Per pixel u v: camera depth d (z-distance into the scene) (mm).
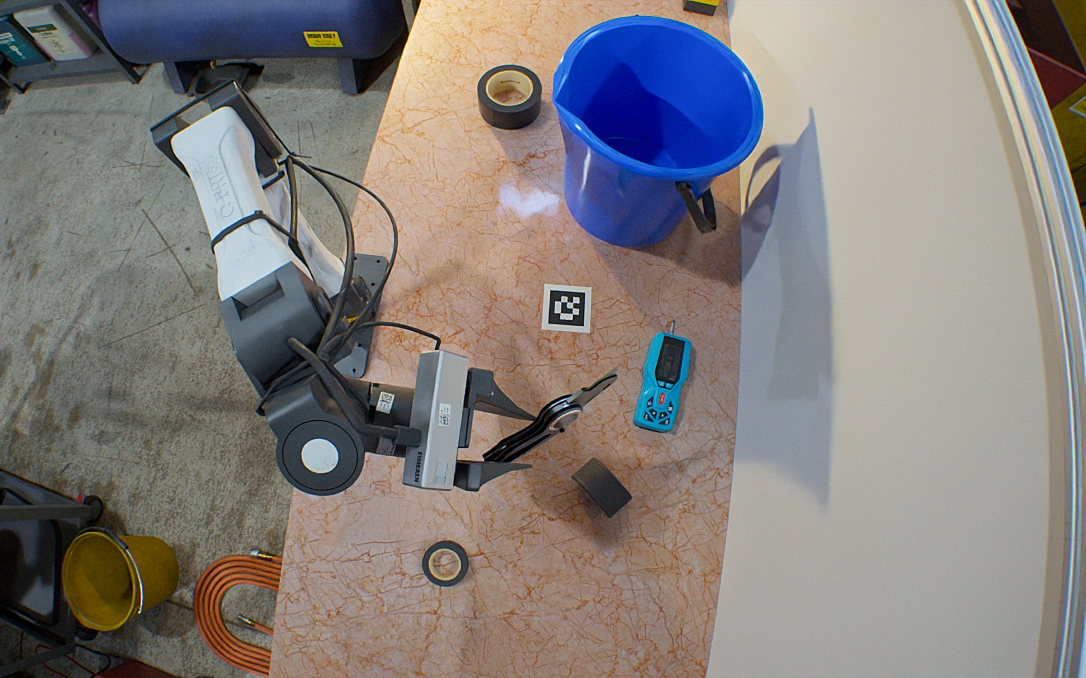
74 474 1476
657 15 980
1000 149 289
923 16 369
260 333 355
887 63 434
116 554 1358
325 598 706
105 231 1707
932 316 365
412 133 899
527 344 803
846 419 477
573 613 704
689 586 712
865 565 397
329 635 692
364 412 383
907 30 396
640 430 771
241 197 383
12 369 1567
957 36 326
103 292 1643
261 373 363
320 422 311
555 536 733
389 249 842
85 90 1899
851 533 430
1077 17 976
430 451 323
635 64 720
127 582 1375
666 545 728
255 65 1890
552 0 987
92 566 1257
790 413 602
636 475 754
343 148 1775
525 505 744
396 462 759
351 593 709
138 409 1538
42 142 1832
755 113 607
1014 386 269
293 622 695
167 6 1395
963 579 280
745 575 637
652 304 820
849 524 437
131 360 1580
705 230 680
